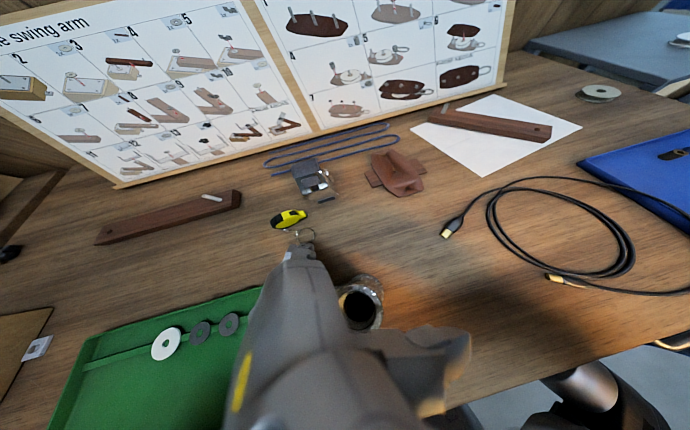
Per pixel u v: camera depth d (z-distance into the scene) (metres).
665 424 0.230
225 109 0.336
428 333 0.106
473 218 0.251
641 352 0.655
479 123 0.333
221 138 0.365
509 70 0.461
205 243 0.284
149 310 0.237
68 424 0.181
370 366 0.061
